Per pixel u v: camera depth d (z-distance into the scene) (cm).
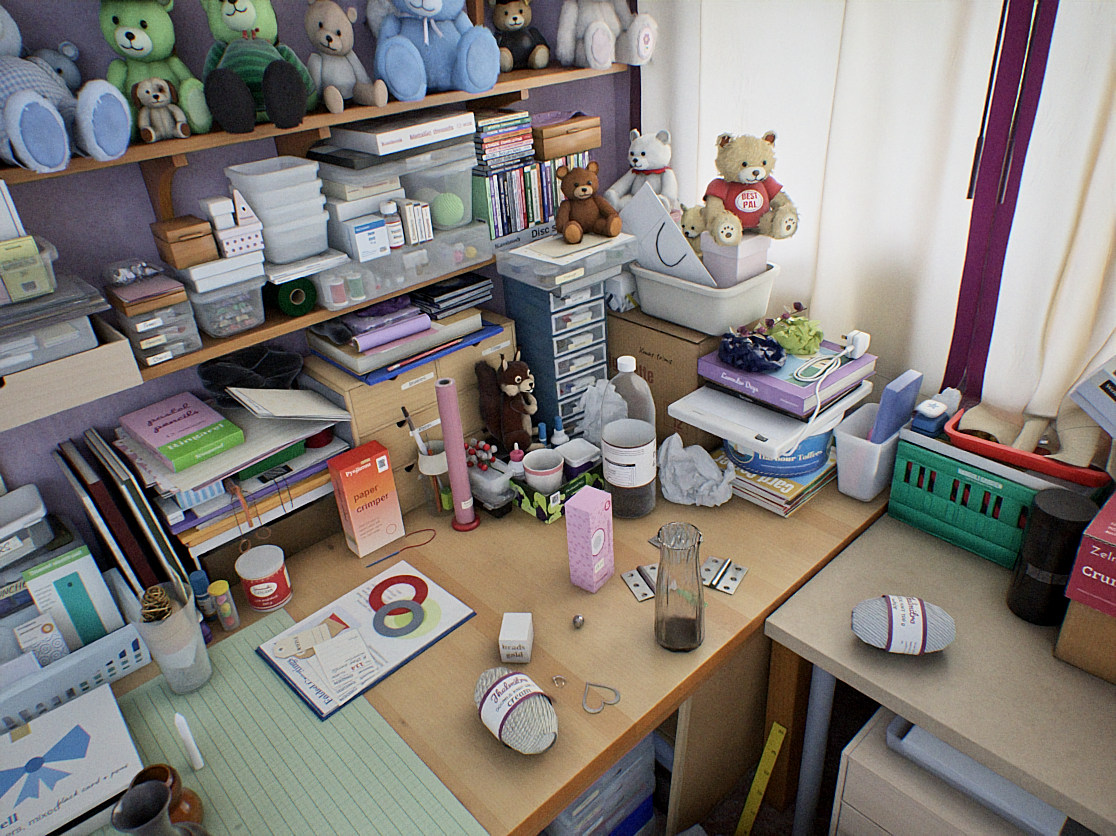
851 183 147.4
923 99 138.9
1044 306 135.6
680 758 152.8
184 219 125.4
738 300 157.1
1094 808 100.7
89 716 115.6
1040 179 127.5
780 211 150.4
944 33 132.2
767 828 177.2
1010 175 130.8
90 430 139.3
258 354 146.9
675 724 176.7
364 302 145.0
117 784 104.9
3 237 103.7
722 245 151.8
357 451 146.9
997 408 145.1
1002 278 137.2
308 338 157.6
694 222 166.7
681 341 162.6
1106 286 127.2
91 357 112.3
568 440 167.7
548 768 108.8
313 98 130.3
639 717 115.2
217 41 121.9
